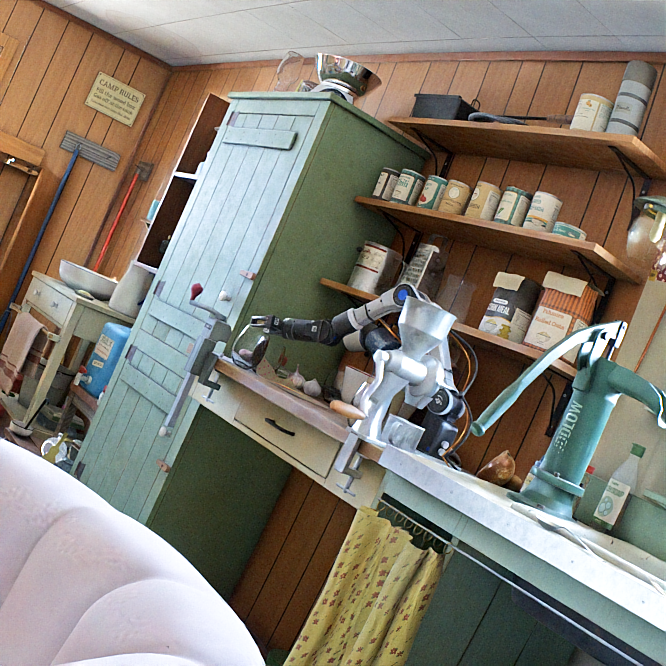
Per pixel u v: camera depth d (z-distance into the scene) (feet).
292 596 9.069
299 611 8.894
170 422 8.505
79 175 16.485
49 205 16.412
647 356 6.399
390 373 6.262
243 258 9.413
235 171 10.191
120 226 16.194
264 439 7.741
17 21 15.411
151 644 2.320
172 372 9.885
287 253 9.161
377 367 6.215
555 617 4.631
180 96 15.903
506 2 7.743
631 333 6.600
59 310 13.438
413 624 5.104
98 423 11.014
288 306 9.307
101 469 10.525
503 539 4.874
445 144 8.980
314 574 8.910
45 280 14.299
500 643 5.587
